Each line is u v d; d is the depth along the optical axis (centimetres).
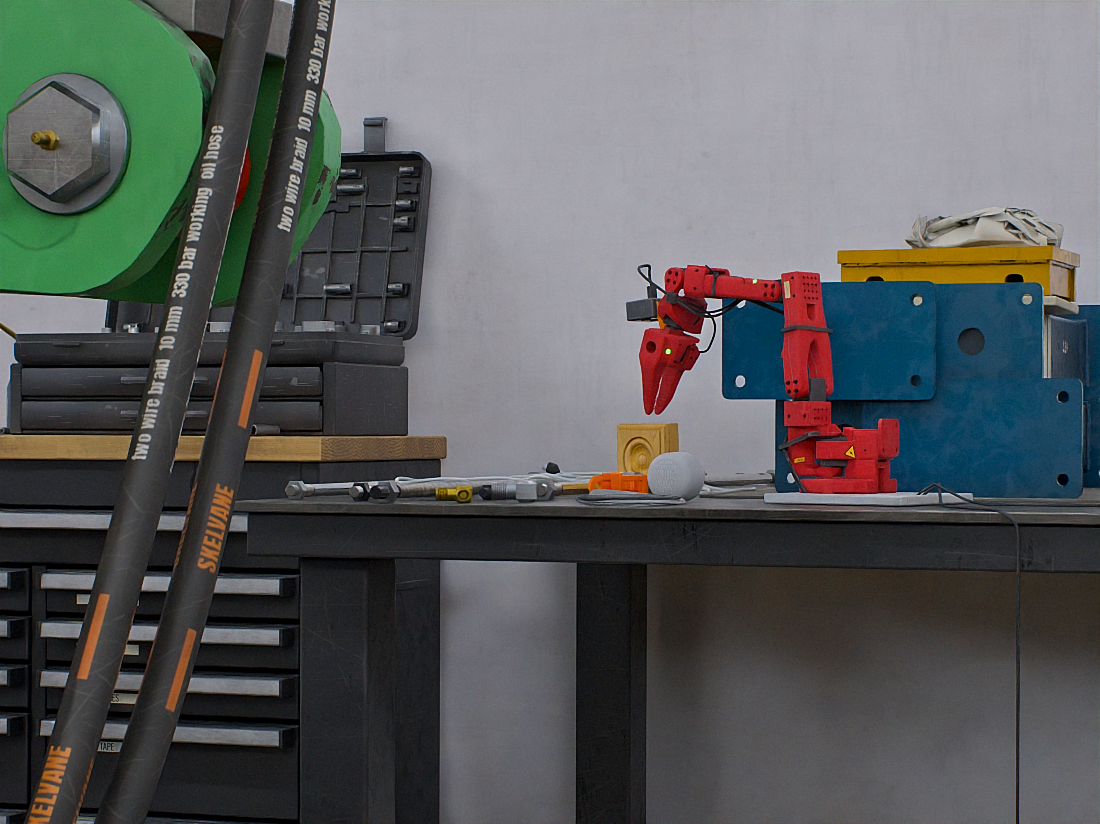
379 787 309.8
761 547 287.2
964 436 321.1
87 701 117.9
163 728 123.4
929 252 334.8
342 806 307.5
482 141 425.3
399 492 303.5
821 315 309.9
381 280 424.3
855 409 328.6
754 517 286.2
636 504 292.2
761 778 409.8
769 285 309.1
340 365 389.9
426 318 428.4
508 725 423.5
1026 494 318.6
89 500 391.5
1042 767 395.6
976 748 398.9
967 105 399.7
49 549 393.4
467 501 302.9
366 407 399.6
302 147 134.7
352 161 430.0
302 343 389.3
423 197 422.2
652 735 415.6
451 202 427.1
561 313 420.8
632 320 325.2
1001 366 325.2
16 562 395.5
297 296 427.3
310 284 427.8
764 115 410.0
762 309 327.9
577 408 419.9
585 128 419.6
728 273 318.4
